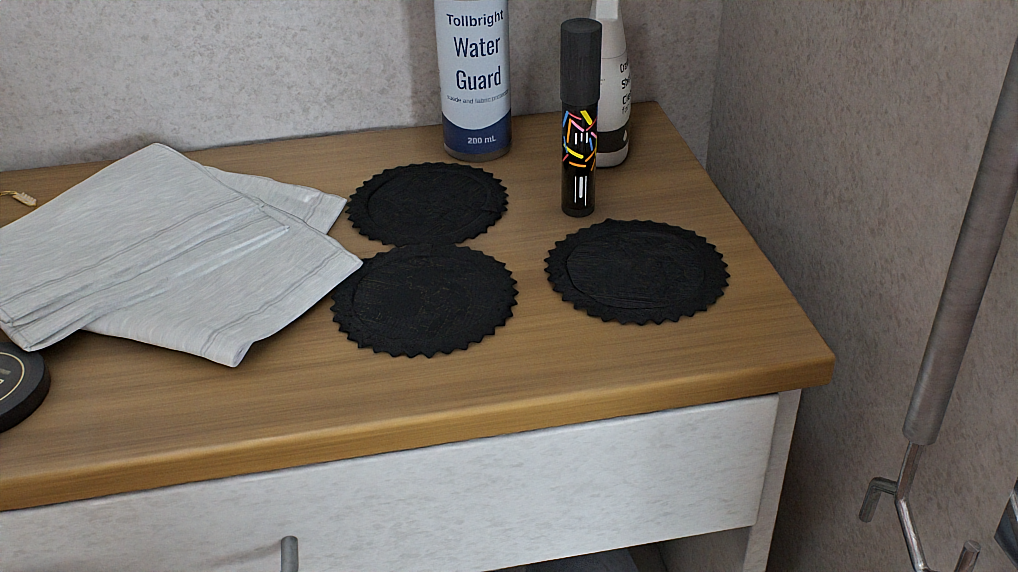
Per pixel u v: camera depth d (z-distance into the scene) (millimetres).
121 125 792
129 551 565
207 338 580
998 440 530
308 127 823
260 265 651
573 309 621
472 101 741
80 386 575
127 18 744
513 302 625
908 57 566
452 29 712
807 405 765
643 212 710
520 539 623
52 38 743
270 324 599
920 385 507
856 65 625
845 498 721
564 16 808
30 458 529
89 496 534
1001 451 528
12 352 582
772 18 737
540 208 718
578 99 649
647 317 608
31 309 594
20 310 592
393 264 662
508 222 704
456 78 734
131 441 538
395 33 790
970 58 511
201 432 542
